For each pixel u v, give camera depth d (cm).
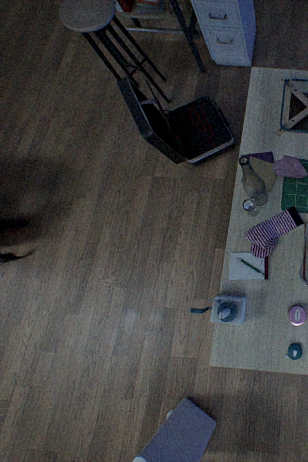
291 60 194.8
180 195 167.5
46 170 171.8
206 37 167.7
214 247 159.0
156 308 150.0
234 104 185.0
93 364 142.5
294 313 78.0
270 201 89.4
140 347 144.7
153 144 131.7
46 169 172.0
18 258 157.1
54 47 197.5
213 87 188.6
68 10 124.3
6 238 160.2
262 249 84.1
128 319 148.4
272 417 136.3
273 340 78.3
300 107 97.2
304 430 134.9
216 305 76.1
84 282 153.6
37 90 187.7
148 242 159.7
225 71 192.2
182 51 196.8
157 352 144.1
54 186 168.9
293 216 87.3
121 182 169.7
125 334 146.4
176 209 165.1
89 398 138.4
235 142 177.3
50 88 188.1
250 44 184.3
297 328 79.1
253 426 135.3
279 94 100.5
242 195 90.0
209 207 165.5
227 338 78.4
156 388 139.7
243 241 85.9
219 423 135.6
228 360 76.9
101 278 154.2
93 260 156.9
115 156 174.5
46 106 184.3
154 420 135.9
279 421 135.9
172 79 190.3
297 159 92.0
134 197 167.1
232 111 183.5
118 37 134.7
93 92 187.3
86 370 141.8
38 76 190.8
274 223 86.6
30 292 152.1
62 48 197.3
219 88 188.4
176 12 146.4
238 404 137.8
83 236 160.6
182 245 159.3
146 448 99.7
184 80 190.1
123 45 138.9
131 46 197.9
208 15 152.0
